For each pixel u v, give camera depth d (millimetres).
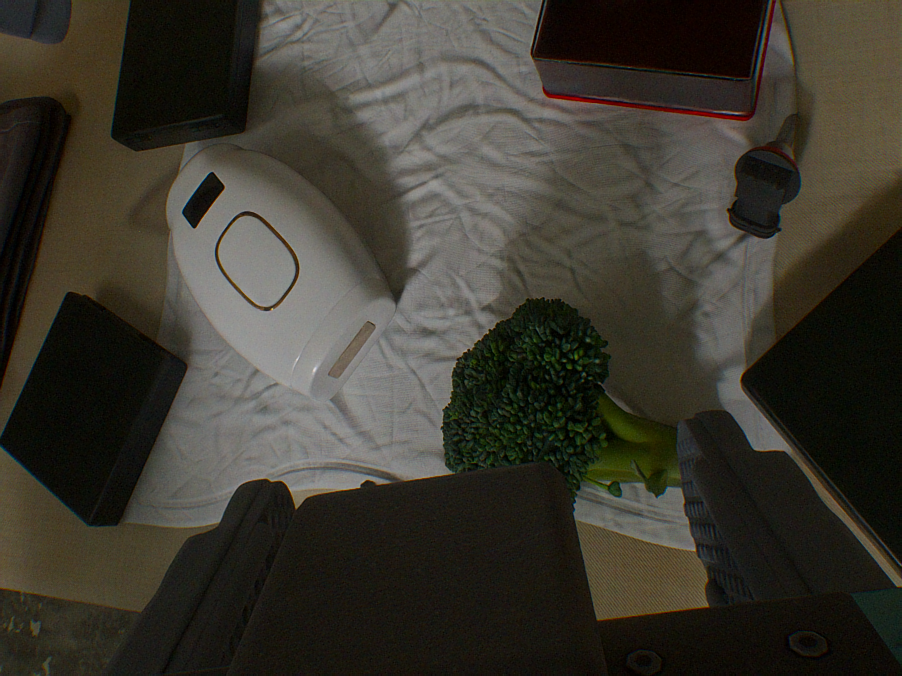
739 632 94
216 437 528
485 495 87
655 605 409
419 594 72
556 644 62
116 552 537
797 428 379
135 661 129
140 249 591
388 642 67
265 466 509
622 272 454
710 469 152
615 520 424
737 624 95
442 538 80
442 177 511
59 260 619
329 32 572
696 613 98
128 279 589
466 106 517
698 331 431
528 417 342
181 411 543
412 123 529
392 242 514
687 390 427
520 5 519
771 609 96
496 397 362
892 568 375
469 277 488
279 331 466
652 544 416
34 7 417
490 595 70
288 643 69
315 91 563
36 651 1596
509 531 79
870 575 114
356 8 567
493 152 502
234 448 521
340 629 70
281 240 472
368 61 553
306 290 464
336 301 463
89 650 1551
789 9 455
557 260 470
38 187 627
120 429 525
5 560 570
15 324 615
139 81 594
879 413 369
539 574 71
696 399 424
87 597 543
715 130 453
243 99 571
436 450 470
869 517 361
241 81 570
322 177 545
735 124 450
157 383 525
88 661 1546
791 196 413
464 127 514
